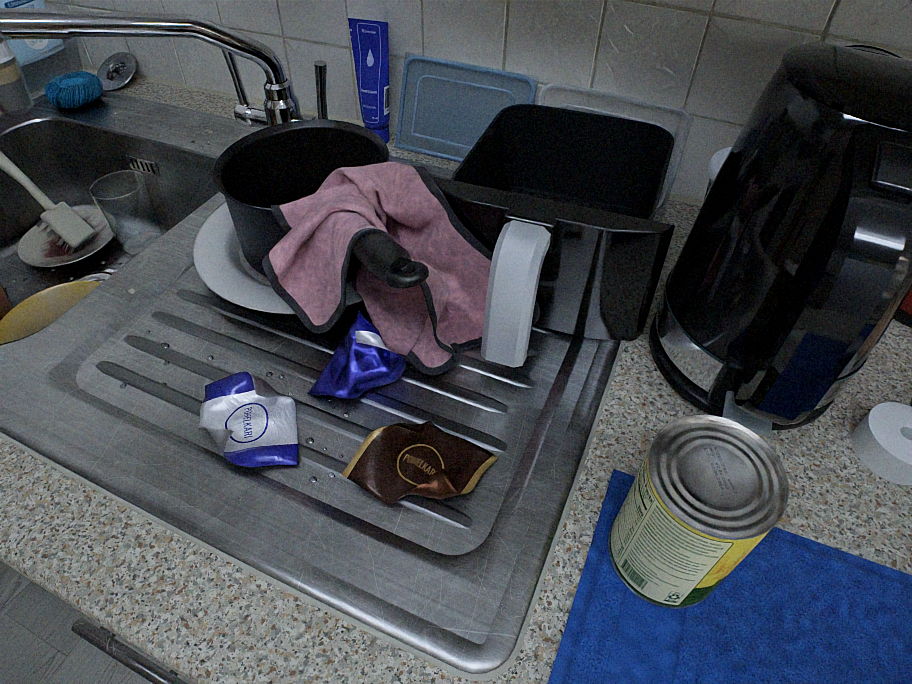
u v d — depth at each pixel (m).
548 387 0.481
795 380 0.316
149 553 0.374
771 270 0.358
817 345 0.296
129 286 0.551
